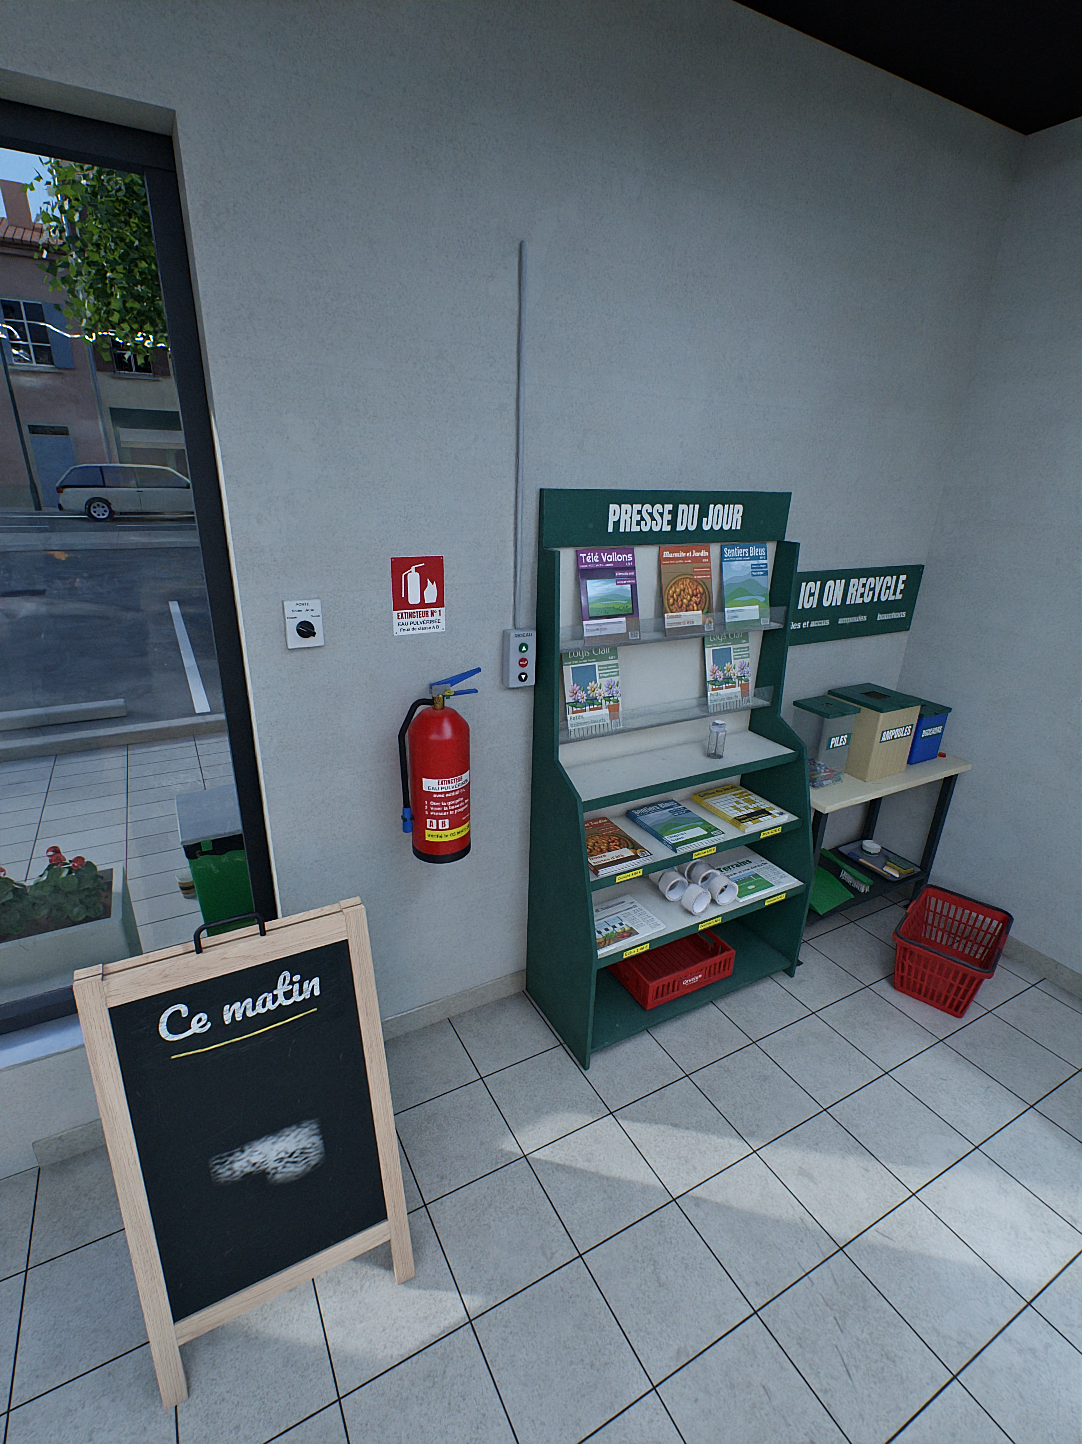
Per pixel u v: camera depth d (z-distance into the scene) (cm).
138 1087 132.7
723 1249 173.9
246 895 233.1
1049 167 231.8
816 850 255.2
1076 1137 206.7
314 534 168.1
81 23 120.7
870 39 186.9
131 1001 130.6
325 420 160.8
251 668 171.6
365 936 150.8
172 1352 140.2
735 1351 153.8
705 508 218.6
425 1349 152.4
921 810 308.9
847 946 286.9
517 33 153.2
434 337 166.2
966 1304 164.0
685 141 179.7
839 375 232.1
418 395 168.9
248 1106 143.1
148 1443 136.5
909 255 229.3
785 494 233.1
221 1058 139.6
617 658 221.7
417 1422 140.8
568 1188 187.3
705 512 219.2
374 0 139.2
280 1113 146.5
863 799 253.5
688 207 186.2
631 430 200.8
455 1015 244.4
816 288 215.6
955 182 228.3
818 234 209.2
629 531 207.6
